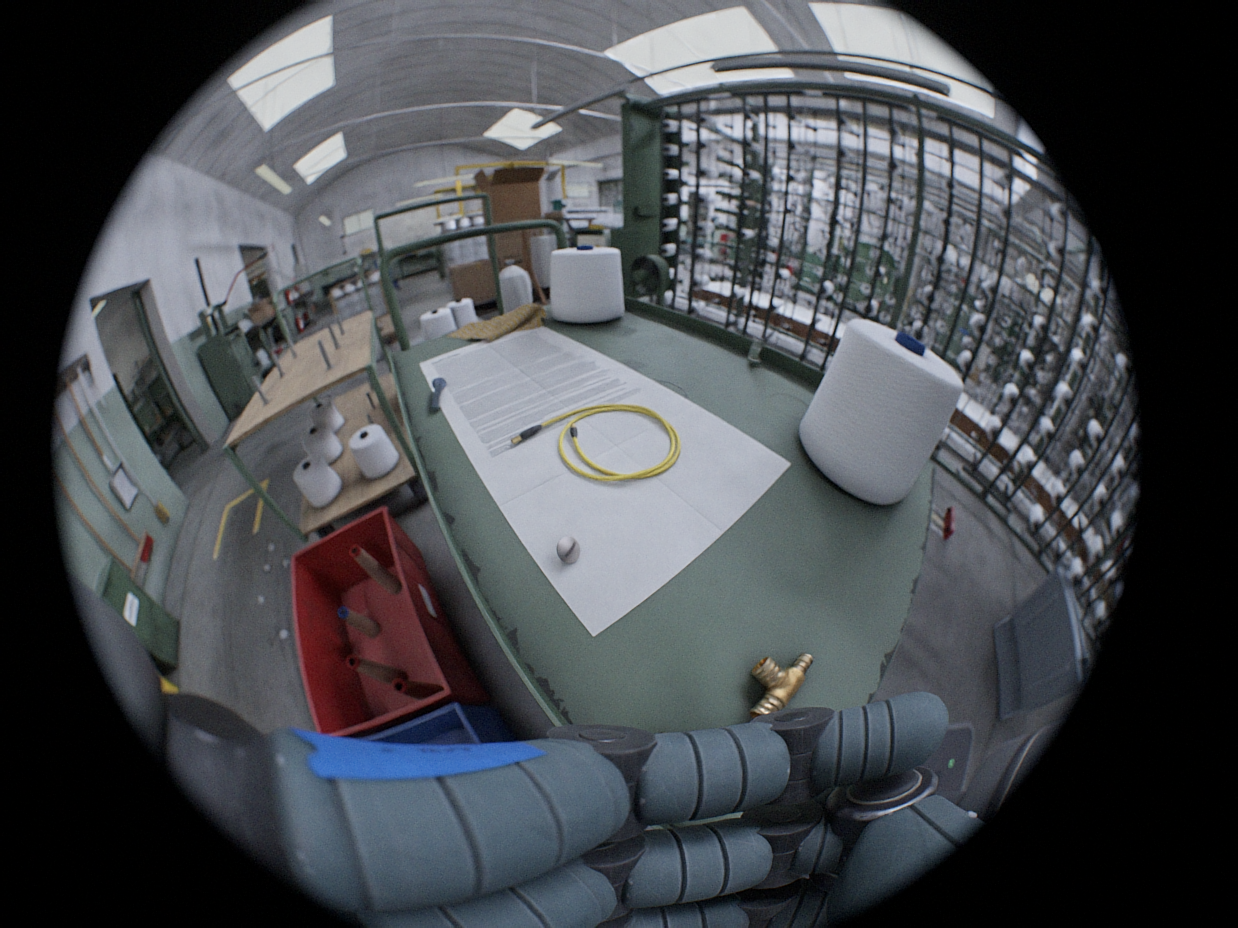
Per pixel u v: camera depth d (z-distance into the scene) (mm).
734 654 165
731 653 166
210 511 992
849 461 240
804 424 311
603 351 514
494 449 328
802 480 281
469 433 351
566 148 6336
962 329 2354
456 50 1493
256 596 704
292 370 821
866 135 609
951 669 404
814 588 193
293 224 4483
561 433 338
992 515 829
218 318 1662
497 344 562
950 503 981
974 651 392
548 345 542
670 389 415
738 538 237
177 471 1284
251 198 1810
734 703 139
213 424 1566
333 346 946
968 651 410
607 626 188
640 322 635
